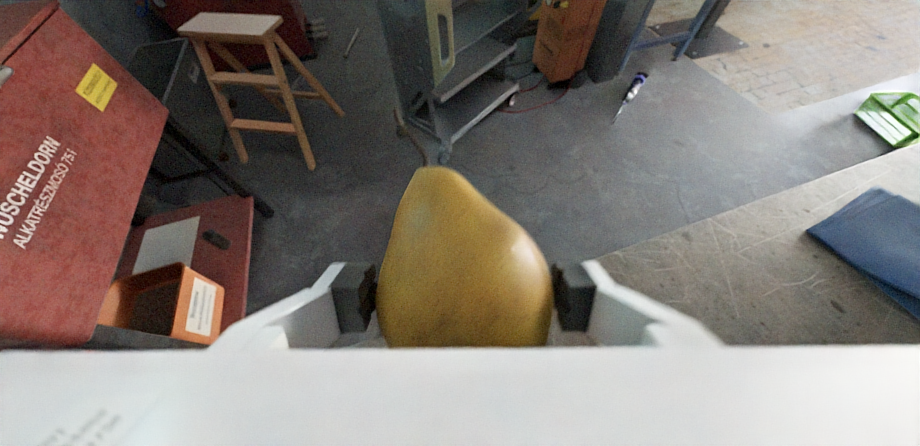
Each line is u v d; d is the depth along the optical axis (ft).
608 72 6.455
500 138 5.725
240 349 0.204
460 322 0.247
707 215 4.641
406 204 0.320
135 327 2.945
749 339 0.960
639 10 5.441
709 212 4.670
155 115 2.958
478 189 5.047
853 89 6.271
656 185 4.994
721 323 0.989
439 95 4.621
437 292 0.253
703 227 1.193
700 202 4.780
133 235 4.021
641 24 5.826
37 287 1.708
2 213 1.654
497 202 4.885
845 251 1.101
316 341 0.275
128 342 2.126
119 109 2.578
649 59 7.100
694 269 1.096
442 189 0.312
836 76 6.540
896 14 7.995
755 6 8.455
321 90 5.451
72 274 1.891
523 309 0.258
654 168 5.203
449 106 5.672
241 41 4.272
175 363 0.165
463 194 0.311
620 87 6.521
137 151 2.631
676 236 1.174
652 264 1.111
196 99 5.295
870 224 1.156
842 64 6.784
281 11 6.548
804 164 5.163
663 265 1.108
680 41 6.738
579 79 6.325
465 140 5.720
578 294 0.283
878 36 7.400
